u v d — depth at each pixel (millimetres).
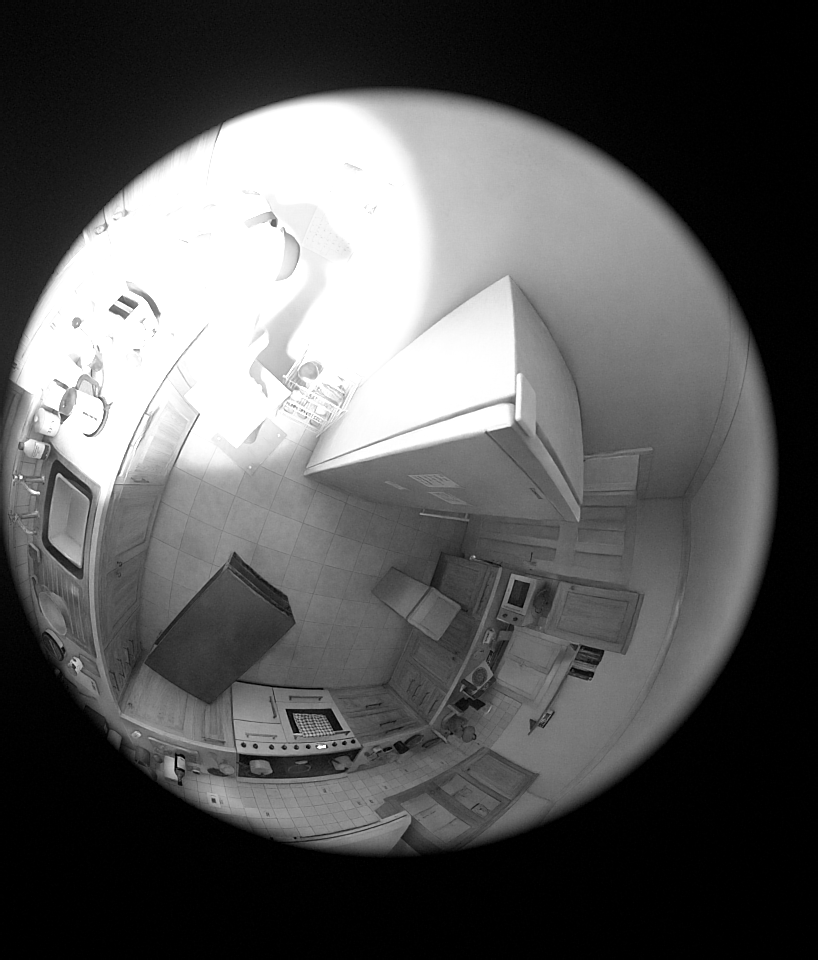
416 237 451
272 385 833
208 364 399
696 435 409
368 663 1898
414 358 750
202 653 809
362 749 829
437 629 1378
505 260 428
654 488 987
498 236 359
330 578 1800
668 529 866
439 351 599
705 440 365
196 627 839
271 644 1087
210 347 361
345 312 857
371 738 981
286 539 1635
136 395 494
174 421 900
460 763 780
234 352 389
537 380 376
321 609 1721
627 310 322
